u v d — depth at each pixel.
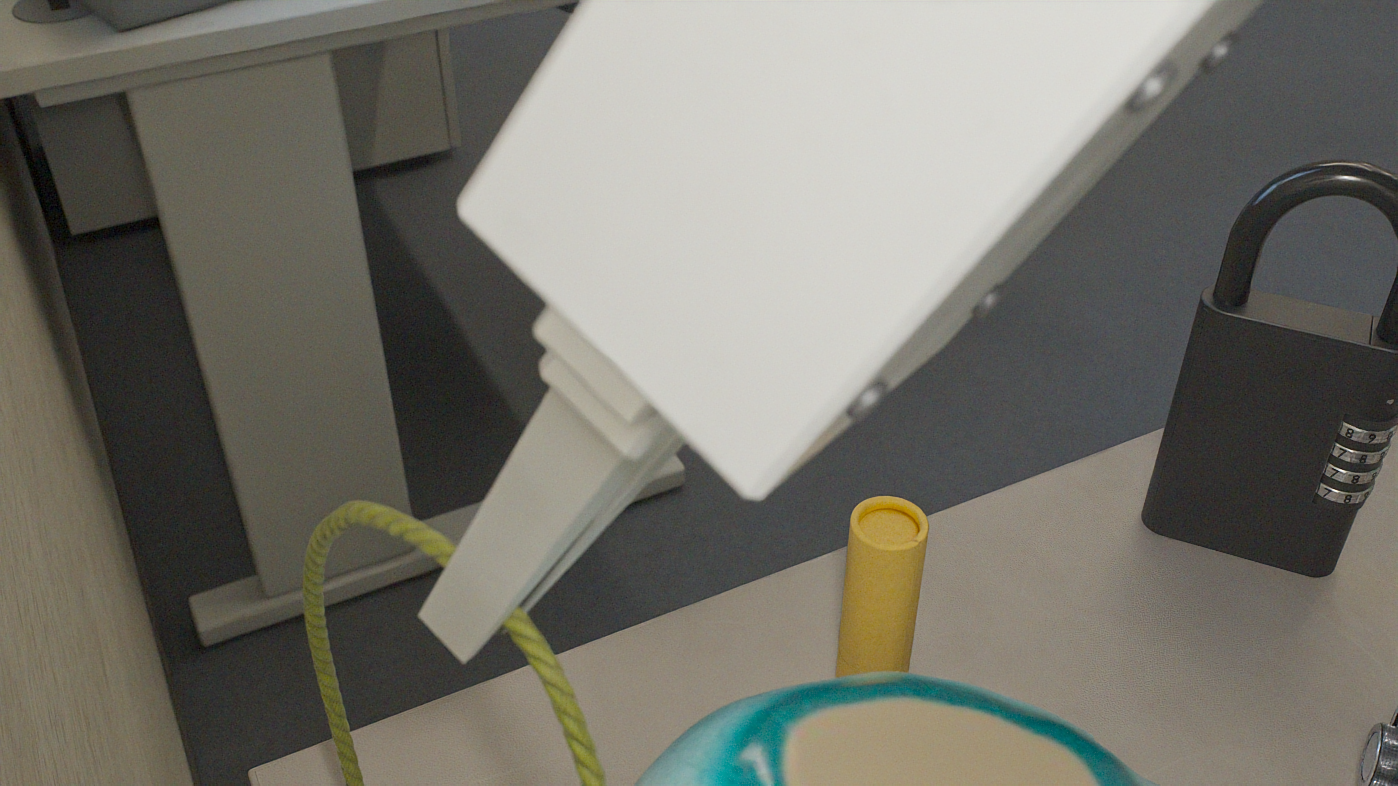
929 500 1.782
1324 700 0.398
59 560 0.729
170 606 1.638
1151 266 2.209
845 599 0.370
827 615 0.423
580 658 0.410
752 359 0.158
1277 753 0.383
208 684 1.547
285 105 1.271
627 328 0.165
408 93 2.352
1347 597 0.429
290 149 1.297
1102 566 0.439
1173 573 0.437
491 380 1.977
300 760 0.381
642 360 0.165
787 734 0.255
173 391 1.957
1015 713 0.288
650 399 0.166
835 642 0.414
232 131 1.262
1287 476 0.417
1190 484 0.433
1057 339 2.055
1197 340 0.406
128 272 2.193
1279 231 2.291
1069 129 0.135
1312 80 2.728
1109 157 0.188
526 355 2.024
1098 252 2.241
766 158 0.151
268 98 1.260
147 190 2.239
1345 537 0.426
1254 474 0.422
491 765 0.380
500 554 0.216
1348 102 2.655
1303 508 0.422
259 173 1.296
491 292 2.150
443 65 2.354
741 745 0.252
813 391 0.156
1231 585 0.433
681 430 0.165
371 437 1.528
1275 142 2.530
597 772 0.232
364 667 1.566
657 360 0.164
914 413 1.920
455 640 0.232
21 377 0.848
